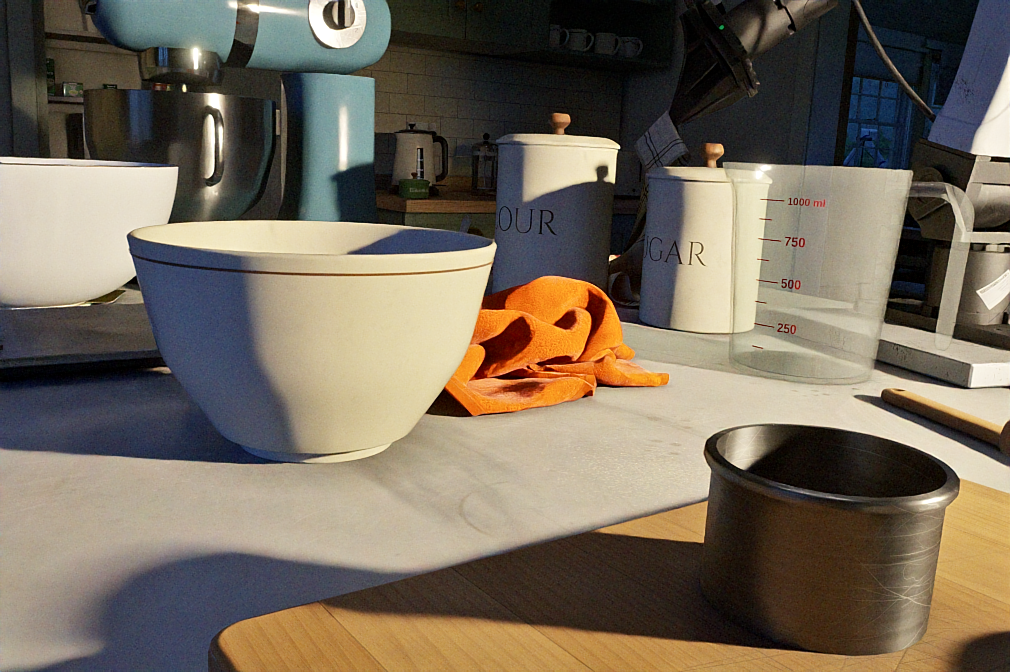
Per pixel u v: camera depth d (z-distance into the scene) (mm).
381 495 380
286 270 349
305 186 1054
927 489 253
